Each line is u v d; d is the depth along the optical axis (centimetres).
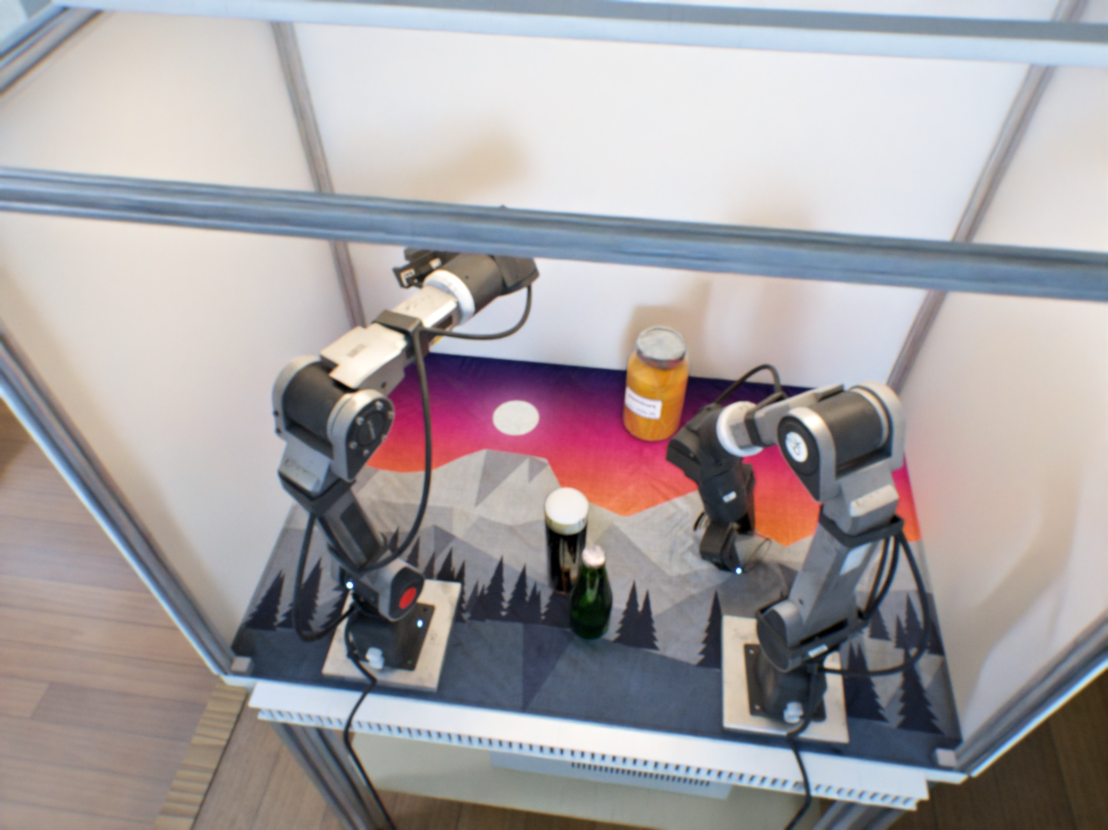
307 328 115.7
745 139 101.5
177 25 78.2
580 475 120.1
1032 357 86.9
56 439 65.1
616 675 99.5
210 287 88.6
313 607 105.7
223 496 96.2
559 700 97.4
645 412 118.9
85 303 69.1
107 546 210.6
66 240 66.1
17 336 61.9
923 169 101.4
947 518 104.7
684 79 96.8
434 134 106.7
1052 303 83.9
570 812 145.5
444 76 100.5
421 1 59.6
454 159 109.1
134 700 183.5
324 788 135.5
